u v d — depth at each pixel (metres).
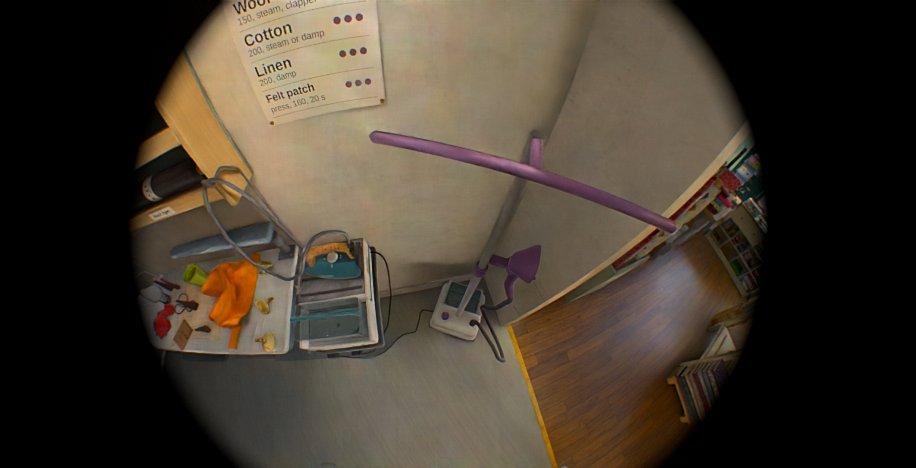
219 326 0.438
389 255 1.032
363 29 0.295
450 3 0.292
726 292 1.518
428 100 0.467
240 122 0.345
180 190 0.310
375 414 1.006
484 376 1.199
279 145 0.435
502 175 0.756
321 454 0.787
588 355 1.265
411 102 0.461
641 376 1.115
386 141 0.245
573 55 0.414
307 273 0.631
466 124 0.549
